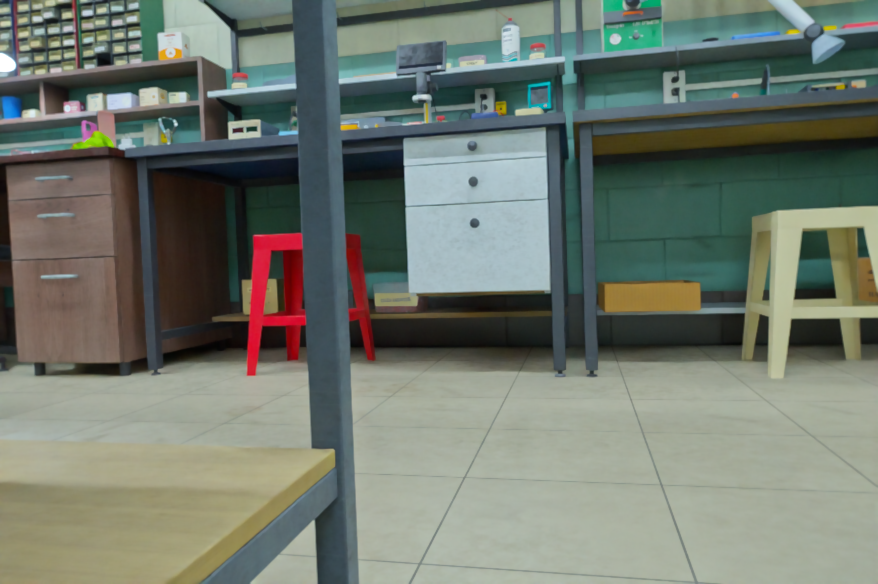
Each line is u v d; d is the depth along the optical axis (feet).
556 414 4.724
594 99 8.116
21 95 9.911
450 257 6.324
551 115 5.964
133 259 7.218
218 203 8.955
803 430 4.084
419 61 7.326
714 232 7.887
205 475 1.744
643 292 6.912
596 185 8.160
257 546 1.472
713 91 7.818
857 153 7.518
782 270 5.778
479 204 6.239
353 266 7.600
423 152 6.333
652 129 5.900
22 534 1.390
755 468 3.407
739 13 7.722
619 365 6.714
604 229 8.161
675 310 6.868
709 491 3.104
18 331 7.233
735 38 7.226
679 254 7.986
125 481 1.717
